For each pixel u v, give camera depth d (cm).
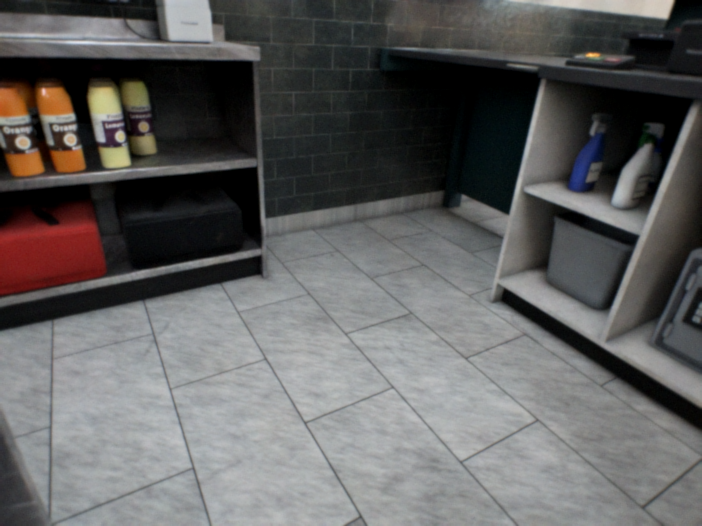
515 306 176.9
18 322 151.5
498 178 245.2
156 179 188.6
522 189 158.7
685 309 130.0
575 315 154.6
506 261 173.1
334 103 214.8
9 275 140.0
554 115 150.2
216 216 166.3
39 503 42.0
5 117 125.6
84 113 165.6
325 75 206.5
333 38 200.9
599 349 148.7
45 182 135.3
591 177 153.0
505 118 233.3
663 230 127.4
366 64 214.5
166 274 170.9
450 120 256.0
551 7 257.7
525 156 153.1
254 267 189.5
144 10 161.3
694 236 141.0
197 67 178.1
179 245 163.9
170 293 175.1
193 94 181.6
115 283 159.4
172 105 179.4
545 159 158.0
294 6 186.6
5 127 126.7
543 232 177.4
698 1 152.4
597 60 131.8
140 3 159.8
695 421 127.0
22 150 130.7
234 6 175.3
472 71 240.7
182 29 144.1
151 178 187.4
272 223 225.5
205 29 147.2
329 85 209.6
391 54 208.5
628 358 135.4
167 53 134.3
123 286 164.4
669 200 121.1
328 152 224.8
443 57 180.0
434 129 252.9
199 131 189.0
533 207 166.7
